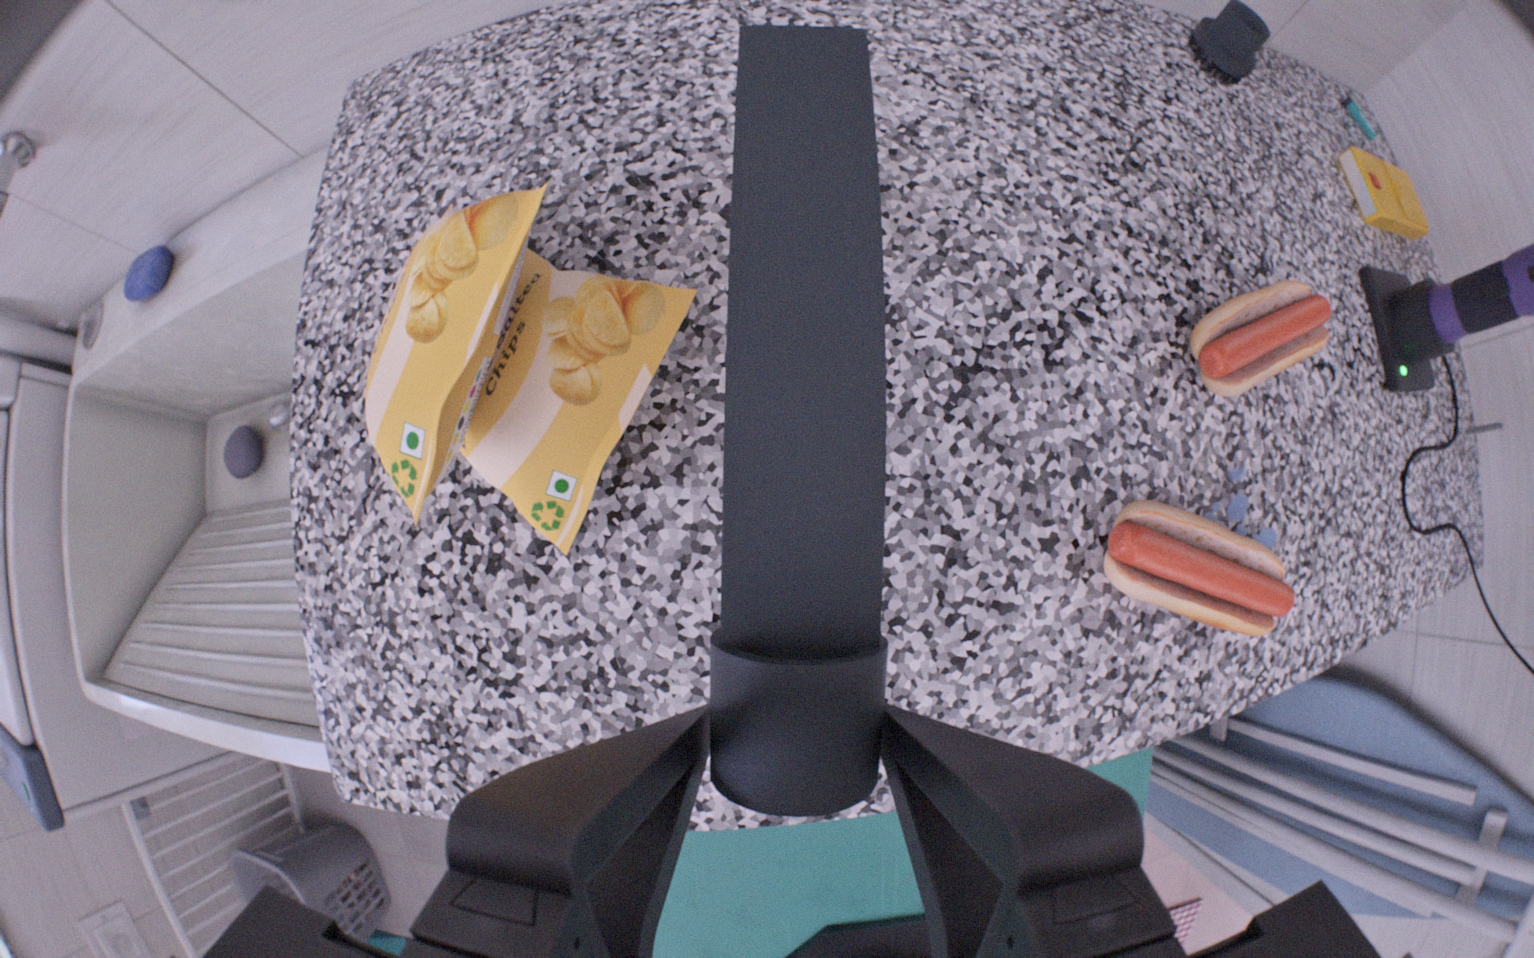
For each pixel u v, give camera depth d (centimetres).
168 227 33.9
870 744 10.9
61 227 22.5
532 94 27.7
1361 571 23.3
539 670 25.2
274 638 40.8
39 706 25.5
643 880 8.8
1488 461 21.4
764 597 11.6
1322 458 24.1
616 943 7.6
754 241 11.7
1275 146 25.7
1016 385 25.3
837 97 11.7
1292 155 25.6
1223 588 20.8
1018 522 24.8
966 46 26.9
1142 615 24.2
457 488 26.1
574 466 21.8
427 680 25.4
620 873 8.9
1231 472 24.4
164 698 33.9
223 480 61.1
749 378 11.7
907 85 26.8
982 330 25.5
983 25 27.0
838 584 11.6
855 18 27.3
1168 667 23.9
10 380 25.7
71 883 30.8
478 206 16.2
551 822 6.2
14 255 19.3
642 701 24.9
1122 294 25.4
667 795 10.7
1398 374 22.7
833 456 11.6
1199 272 25.3
